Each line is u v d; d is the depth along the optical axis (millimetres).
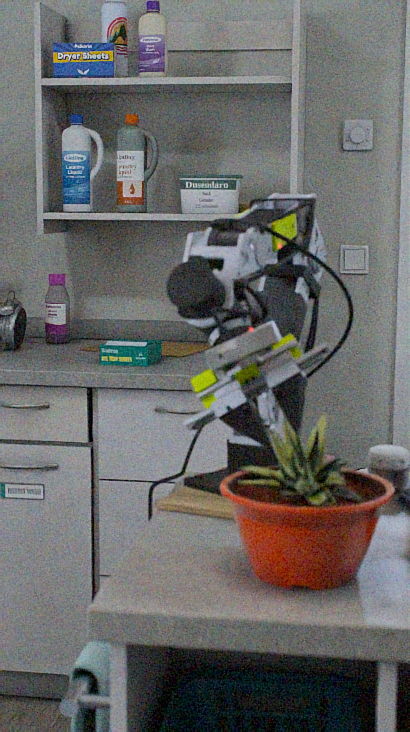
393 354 3302
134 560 1343
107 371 2787
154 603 1202
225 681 1477
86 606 2894
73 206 3130
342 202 3258
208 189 3069
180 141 3303
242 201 3301
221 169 3297
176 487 1681
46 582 2900
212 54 3251
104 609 1187
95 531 2878
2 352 3112
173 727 1362
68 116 3342
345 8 3176
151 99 3297
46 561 2892
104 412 2808
